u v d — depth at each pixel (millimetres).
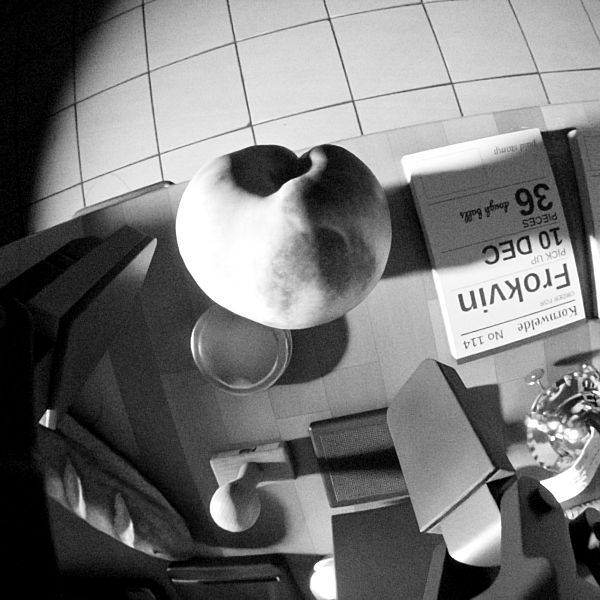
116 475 254
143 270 73
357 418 253
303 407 265
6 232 1099
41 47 1071
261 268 133
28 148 1083
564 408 219
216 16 1022
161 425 274
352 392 262
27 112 1081
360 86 999
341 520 246
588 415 203
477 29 967
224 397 269
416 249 256
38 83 1075
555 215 234
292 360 265
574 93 951
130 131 1051
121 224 271
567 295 235
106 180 1061
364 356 261
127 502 240
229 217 134
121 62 1048
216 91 1028
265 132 1022
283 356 249
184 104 1037
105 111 1056
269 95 1018
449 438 71
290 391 265
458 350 242
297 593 264
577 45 943
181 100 1037
